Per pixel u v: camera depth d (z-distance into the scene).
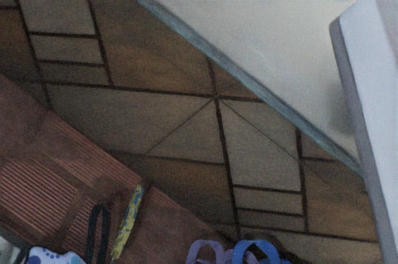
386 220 0.079
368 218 1.834
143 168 1.928
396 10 0.097
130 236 1.852
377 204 0.081
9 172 1.751
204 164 1.864
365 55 0.091
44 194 1.776
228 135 1.786
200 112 1.765
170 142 1.848
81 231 1.788
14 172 1.758
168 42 1.665
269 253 1.863
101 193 1.860
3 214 1.704
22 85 1.859
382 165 0.082
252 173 1.841
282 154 1.779
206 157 1.848
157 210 1.923
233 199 1.913
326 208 1.850
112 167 1.905
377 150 0.084
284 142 1.755
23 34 1.757
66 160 1.844
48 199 1.776
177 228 1.933
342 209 1.838
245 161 1.823
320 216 1.872
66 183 1.818
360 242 1.892
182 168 1.892
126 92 1.786
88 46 1.729
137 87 1.767
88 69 1.772
